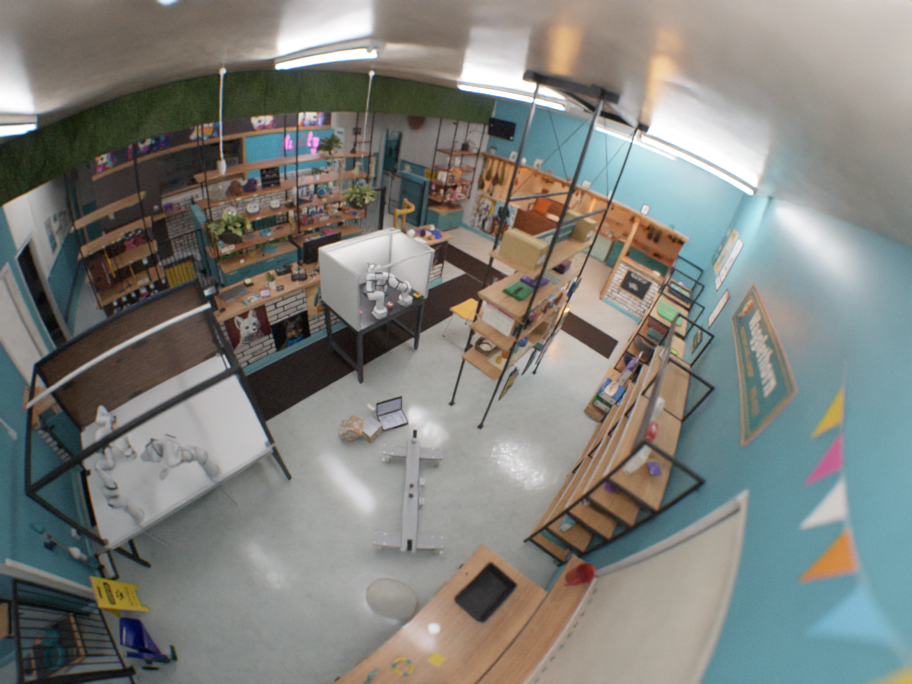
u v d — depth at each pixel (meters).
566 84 1.582
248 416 2.301
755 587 0.474
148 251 2.818
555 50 0.951
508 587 1.654
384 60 2.154
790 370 1.013
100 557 1.074
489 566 1.723
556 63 1.179
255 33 0.879
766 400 1.126
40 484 0.492
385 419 3.400
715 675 0.303
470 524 2.671
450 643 1.326
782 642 0.210
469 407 3.774
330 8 0.690
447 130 7.256
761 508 0.730
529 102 4.449
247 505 2.284
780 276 1.545
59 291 2.354
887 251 0.399
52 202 2.014
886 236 0.400
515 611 1.536
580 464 3.028
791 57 0.190
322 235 5.273
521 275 3.075
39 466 0.864
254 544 2.038
